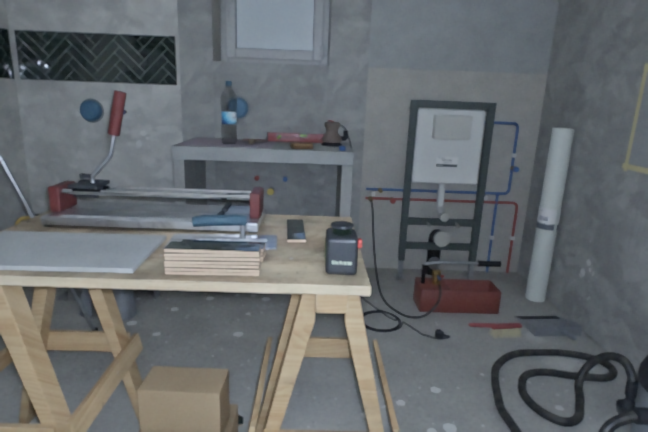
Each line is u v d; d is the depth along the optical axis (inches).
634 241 78.25
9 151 107.10
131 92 109.54
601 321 86.38
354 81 109.61
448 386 72.75
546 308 101.82
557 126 104.40
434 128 105.18
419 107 108.98
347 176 96.32
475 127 107.11
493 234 120.14
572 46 99.32
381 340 85.74
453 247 113.79
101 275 37.61
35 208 116.47
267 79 109.23
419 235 119.94
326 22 114.60
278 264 41.54
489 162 115.26
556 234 101.47
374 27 106.62
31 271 37.87
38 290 55.58
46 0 104.17
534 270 103.99
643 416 52.28
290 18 114.77
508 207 118.32
